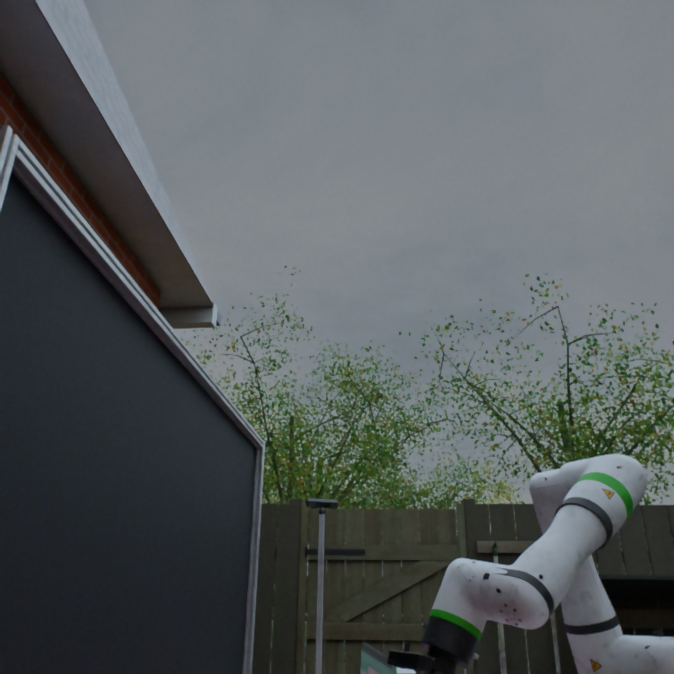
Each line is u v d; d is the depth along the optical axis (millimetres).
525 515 3975
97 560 1223
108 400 1286
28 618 992
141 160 3677
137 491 1418
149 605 1471
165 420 1601
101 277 1269
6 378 951
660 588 3487
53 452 1076
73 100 2701
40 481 1034
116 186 3248
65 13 2980
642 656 1376
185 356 1679
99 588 1228
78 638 1144
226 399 2079
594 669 1458
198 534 1842
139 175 3259
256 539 2482
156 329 1525
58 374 1098
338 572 3951
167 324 1547
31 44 2434
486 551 3886
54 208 1074
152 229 3613
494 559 3821
